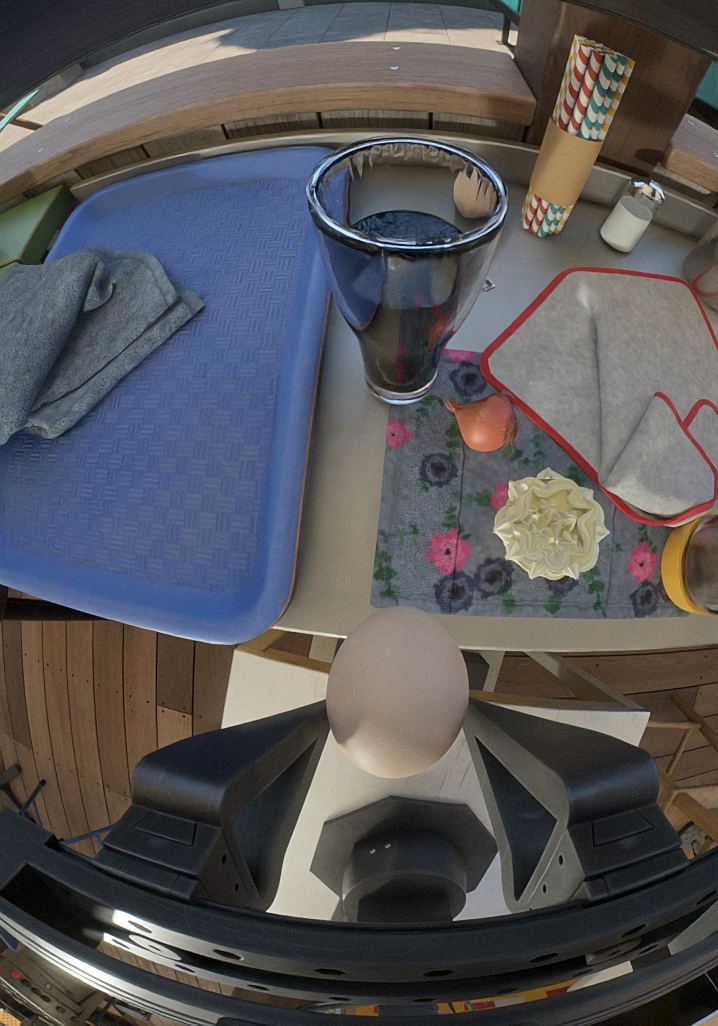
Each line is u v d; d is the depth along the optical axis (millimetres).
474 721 106
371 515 266
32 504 275
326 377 281
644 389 250
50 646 1228
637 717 327
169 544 258
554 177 207
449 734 97
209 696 1151
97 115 250
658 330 257
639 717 326
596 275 267
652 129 173
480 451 262
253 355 268
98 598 238
